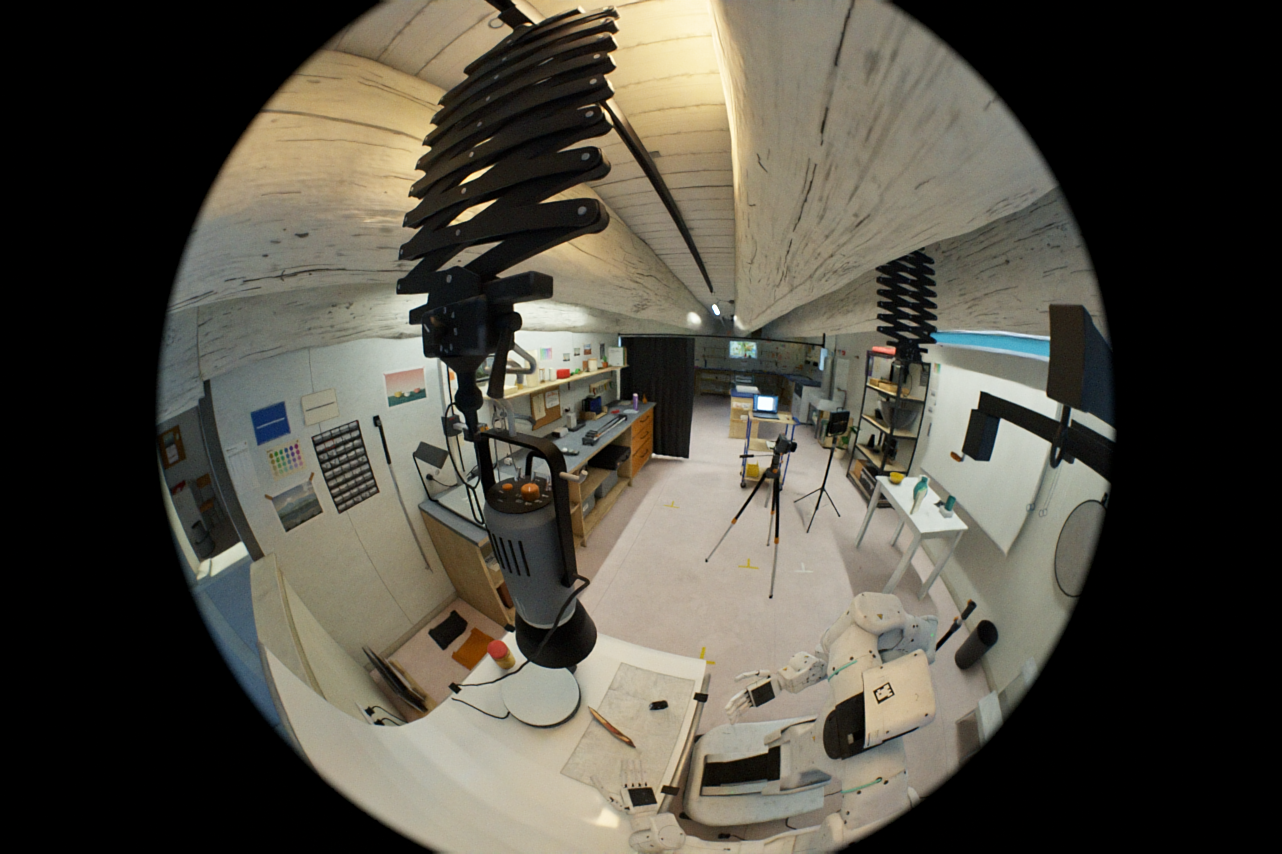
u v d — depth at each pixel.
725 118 0.475
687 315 3.425
